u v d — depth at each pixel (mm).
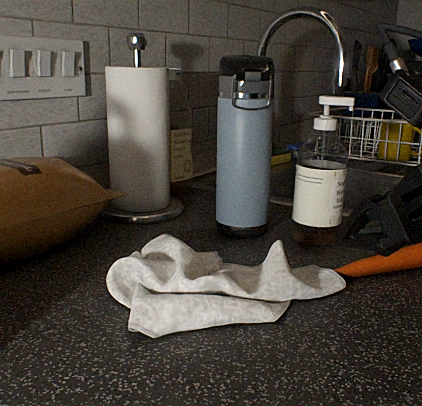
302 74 1494
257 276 564
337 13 1648
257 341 452
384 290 560
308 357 429
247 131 663
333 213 676
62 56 731
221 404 367
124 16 840
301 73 1487
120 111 746
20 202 575
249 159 674
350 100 644
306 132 1597
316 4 1493
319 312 507
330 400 374
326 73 1656
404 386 393
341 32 969
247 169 678
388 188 1162
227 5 1094
